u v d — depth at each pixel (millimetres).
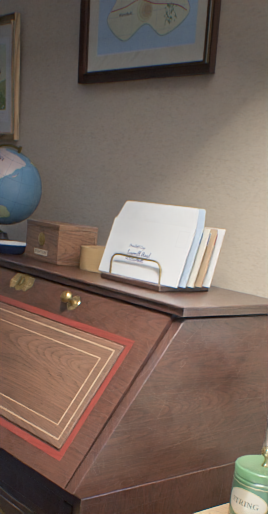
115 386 1159
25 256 1638
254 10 1338
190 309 1138
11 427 1267
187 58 1471
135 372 1147
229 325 1226
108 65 1667
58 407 1213
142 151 1616
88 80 1742
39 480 1203
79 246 1541
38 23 1883
